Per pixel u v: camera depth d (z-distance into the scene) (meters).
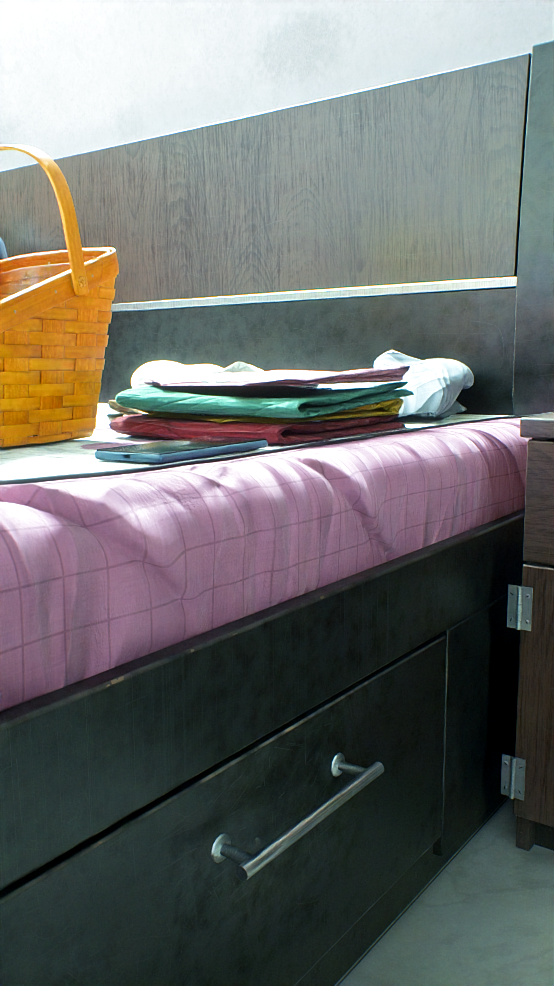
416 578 0.839
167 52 1.731
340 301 1.468
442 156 1.342
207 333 1.653
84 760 0.502
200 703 0.585
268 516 0.660
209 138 1.620
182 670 0.567
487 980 0.807
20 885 0.475
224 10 1.635
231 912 0.636
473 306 1.328
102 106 1.856
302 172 1.498
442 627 0.900
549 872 0.977
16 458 0.753
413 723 0.863
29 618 0.486
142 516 0.558
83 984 0.518
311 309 1.505
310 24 1.529
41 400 0.851
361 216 1.432
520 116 1.266
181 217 1.668
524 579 0.956
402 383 1.049
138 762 0.540
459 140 1.324
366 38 1.469
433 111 1.348
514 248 1.281
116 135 1.843
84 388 0.907
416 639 0.851
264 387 1.128
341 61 1.503
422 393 1.157
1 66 2.034
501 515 1.065
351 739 0.761
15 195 1.966
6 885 0.464
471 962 0.831
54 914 0.494
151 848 0.557
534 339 1.266
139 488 0.586
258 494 0.659
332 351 1.490
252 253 1.570
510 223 1.282
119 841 0.532
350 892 0.785
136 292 1.752
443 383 1.176
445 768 0.940
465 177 1.320
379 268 1.418
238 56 1.630
